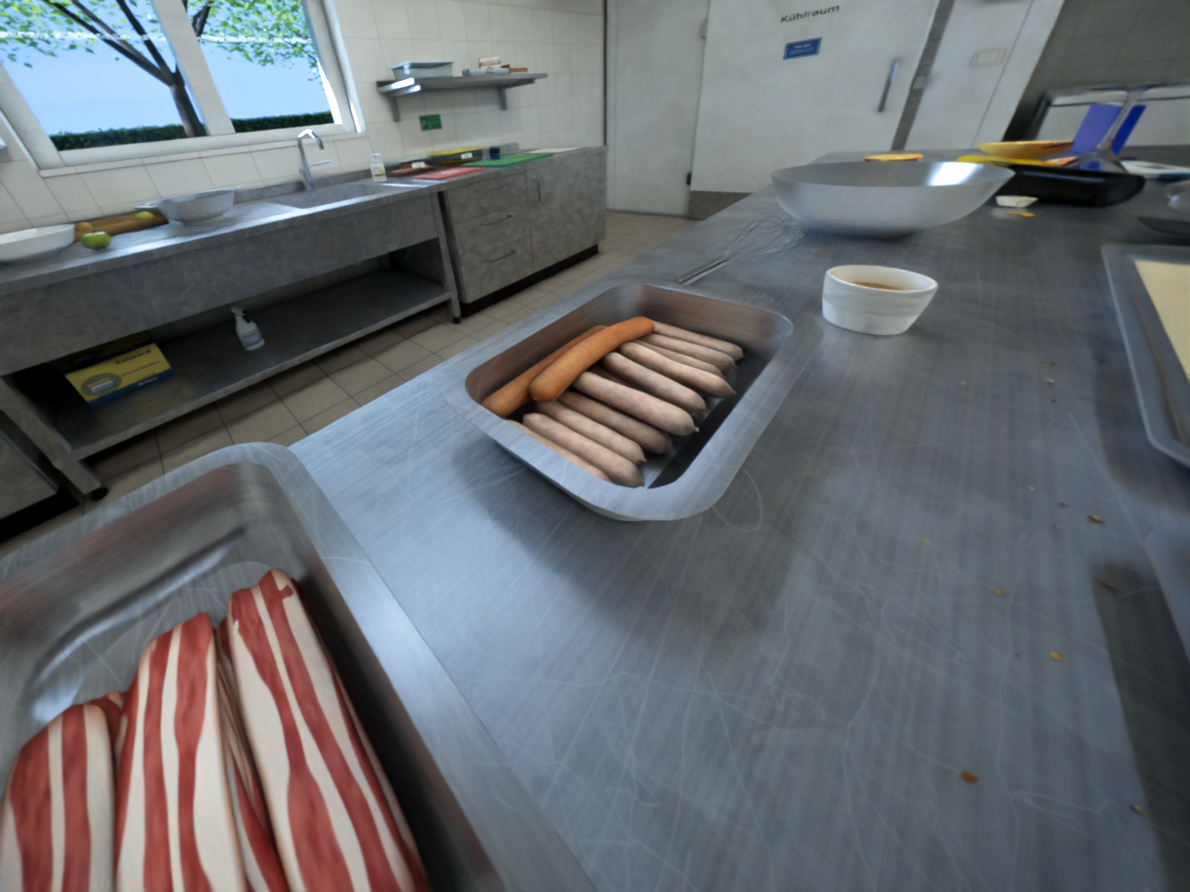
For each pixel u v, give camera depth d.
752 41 2.388
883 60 2.050
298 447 0.300
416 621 0.185
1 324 0.943
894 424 0.257
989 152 0.736
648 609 0.179
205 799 0.125
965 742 0.134
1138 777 0.124
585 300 0.363
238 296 1.261
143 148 1.599
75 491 1.203
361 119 2.047
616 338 0.322
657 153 3.130
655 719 0.147
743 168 2.697
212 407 1.521
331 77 1.980
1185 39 2.425
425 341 1.803
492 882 0.099
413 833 0.127
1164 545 0.166
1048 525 0.192
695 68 2.711
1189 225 0.449
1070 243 0.466
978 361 0.302
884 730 0.138
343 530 0.178
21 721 0.162
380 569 0.209
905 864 0.115
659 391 0.271
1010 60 1.820
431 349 1.732
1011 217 0.562
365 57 1.948
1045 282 0.394
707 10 2.533
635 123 3.155
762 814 0.125
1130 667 0.146
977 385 0.280
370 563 0.163
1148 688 0.140
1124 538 0.184
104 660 0.183
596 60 3.061
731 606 0.177
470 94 2.401
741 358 0.329
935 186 0.456
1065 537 0.187
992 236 0.510
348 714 0.145
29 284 0.921
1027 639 0.156
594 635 0.173
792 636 0.165
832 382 0.299
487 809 0.102
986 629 0.160
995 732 0.135
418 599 0.194
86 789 0.134
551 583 0.194
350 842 0.118
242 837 0.120
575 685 0.158
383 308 1.748
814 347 0.261
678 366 0.288
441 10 2.137
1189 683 0.140
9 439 0.995
